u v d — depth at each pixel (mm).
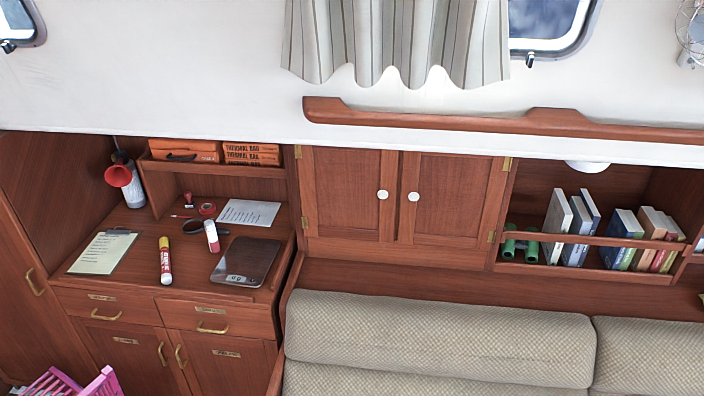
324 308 1280
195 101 1065
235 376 1569
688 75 856
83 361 1664
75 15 935
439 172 1261
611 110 937
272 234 1572
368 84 849
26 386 1851
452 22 778
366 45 778
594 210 1363
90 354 1622
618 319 1249
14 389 1929
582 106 940
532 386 1250
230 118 1089
